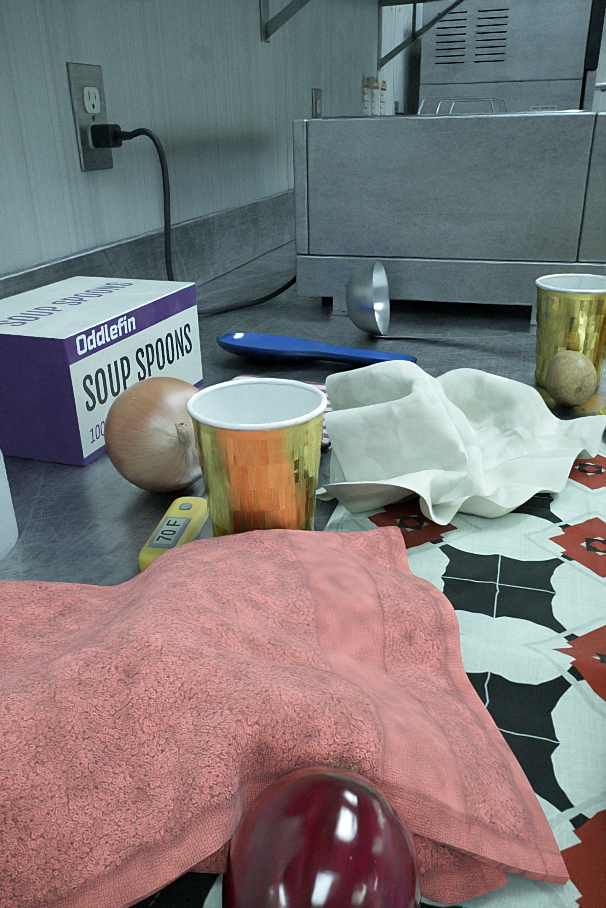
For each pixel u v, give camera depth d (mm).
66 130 860
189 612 289
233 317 983
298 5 1374
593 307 651
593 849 263
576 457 533
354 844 202
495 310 990
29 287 773
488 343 848
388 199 927
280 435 383
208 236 1182
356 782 221
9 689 264
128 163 994
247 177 1400
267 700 246
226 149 1295
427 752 257
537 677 336
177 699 254
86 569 435
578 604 393
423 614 348
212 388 432
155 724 248
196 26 1144
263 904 198
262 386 446
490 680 337
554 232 889
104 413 580
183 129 1135
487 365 774
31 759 243
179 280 1100
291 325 940
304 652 299
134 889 216
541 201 879
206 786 228
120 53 952
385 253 954
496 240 910
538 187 874
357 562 379
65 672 267
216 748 234
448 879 243
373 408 470
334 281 985
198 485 532
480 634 368
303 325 939
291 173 1635
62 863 223
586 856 261
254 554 368
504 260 919
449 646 343
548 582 411
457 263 934
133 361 609
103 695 257
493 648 348
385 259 958
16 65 771
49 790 236
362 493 456
